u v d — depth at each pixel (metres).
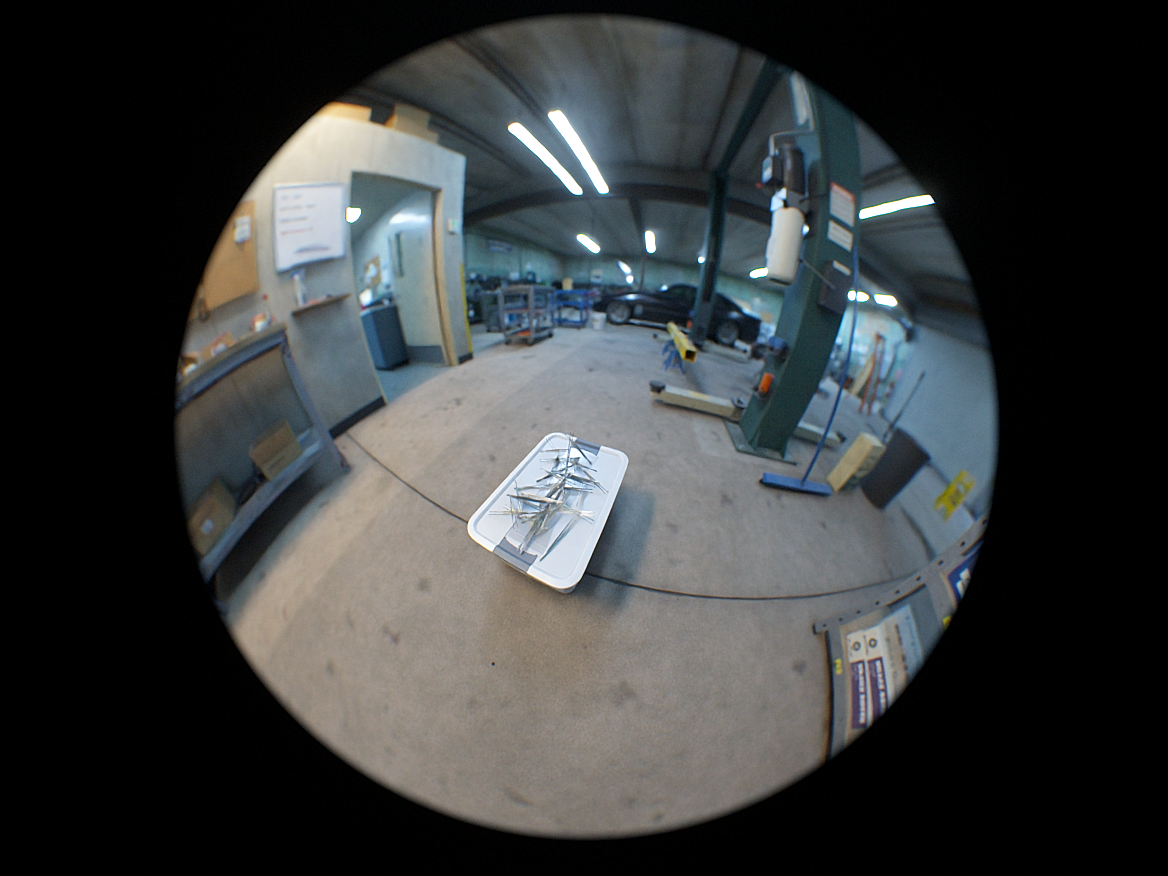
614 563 0.615
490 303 5.552
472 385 1.705
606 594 0.526
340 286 0.689
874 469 0.663
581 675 0.322
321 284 0.545
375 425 1.133
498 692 0.253
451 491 0.797
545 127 1.153
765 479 0.855
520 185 2.866
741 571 0.545
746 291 7.912
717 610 0.448
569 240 6.275
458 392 1.587
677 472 0.978
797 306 0.692
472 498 0.785
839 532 0.558
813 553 0.521
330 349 0.786
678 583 0.545
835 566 0.431
